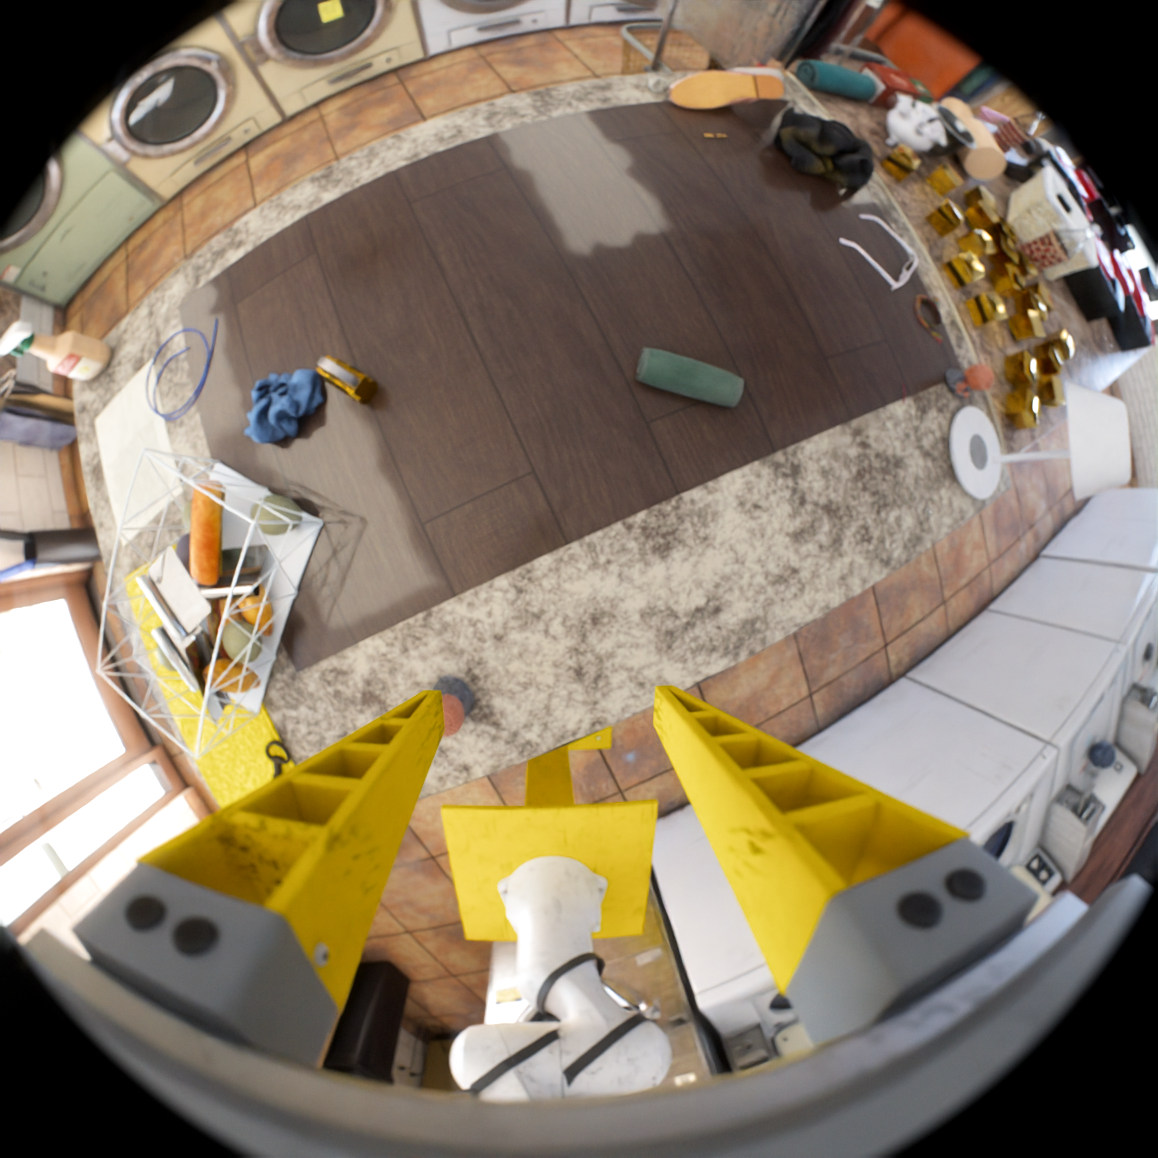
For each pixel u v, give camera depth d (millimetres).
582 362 577
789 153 505
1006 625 1415
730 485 610
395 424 573
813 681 1631
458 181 525
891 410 610
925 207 562
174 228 1200
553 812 617
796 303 579
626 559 615
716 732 76
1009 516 1619
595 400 585
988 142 398
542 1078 258
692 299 573
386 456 578
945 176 498
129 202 950
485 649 619
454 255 545
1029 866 790
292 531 574
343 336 551
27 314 867
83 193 669
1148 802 528
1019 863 819
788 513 620
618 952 1098
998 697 1132
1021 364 562
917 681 1541
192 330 521
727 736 66
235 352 538
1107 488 326
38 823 662
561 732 640
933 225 564
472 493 591
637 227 553
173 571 481
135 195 942
